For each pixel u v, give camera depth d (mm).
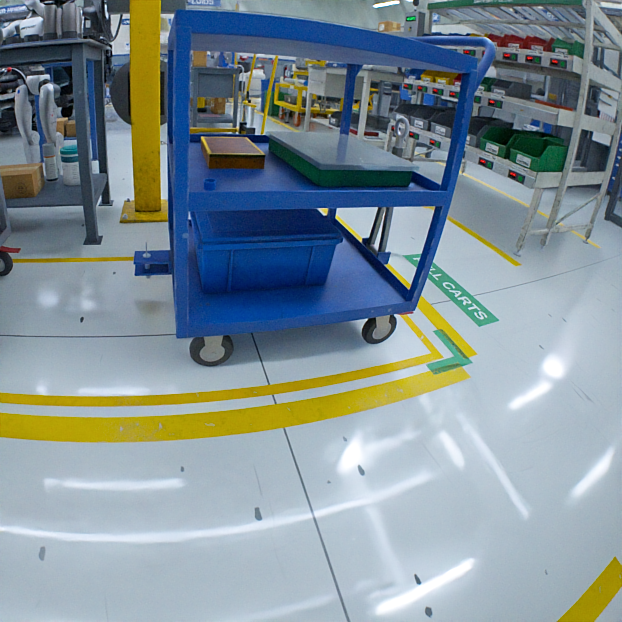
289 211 1080
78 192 1641
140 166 1810
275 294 989
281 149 1054
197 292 991
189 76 587
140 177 1834
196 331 827
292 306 937
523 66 1811
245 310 921
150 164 1812
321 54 881
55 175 1775
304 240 943
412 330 1071
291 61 10325
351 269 1115
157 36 1551
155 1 1478
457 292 1263
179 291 770
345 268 1121
